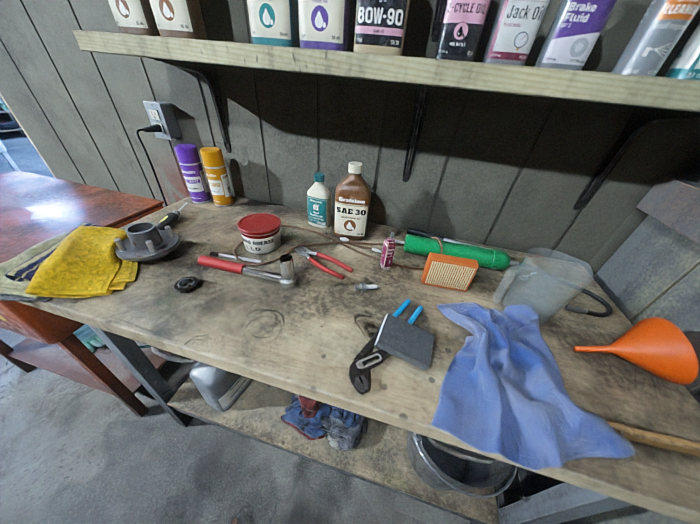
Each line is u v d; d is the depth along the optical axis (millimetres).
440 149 705
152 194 1108
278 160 854
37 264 511
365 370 425
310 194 769
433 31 569
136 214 870
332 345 470
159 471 964
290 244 736
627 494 333
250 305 533
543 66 460
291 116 760
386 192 819
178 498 909
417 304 577
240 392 972
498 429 359
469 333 520
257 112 780
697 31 405
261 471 989
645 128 571
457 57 483
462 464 853
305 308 539
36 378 1199
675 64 430
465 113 643
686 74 418
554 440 343
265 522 878
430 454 869
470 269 582
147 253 586
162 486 931
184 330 471
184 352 453
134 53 547
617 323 580
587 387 443
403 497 961
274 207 928
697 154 573
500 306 594
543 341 517
